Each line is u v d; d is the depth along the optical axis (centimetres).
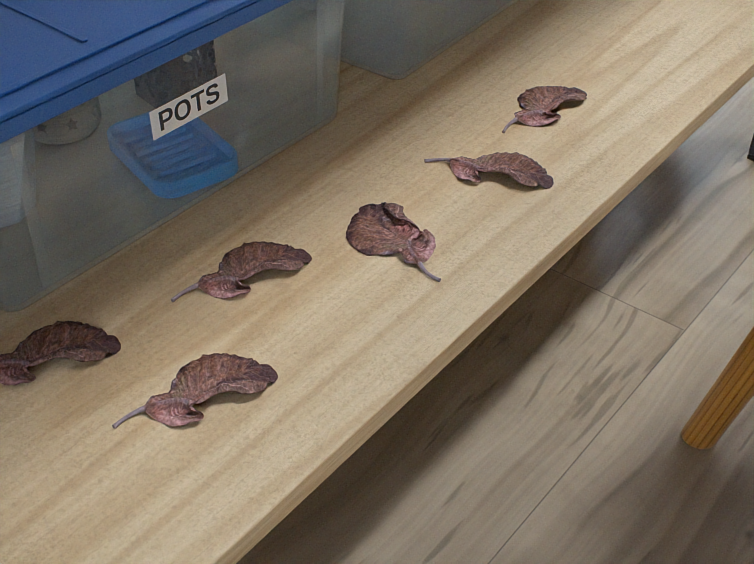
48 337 66.6
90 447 60.3
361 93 91.4
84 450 60.1
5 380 64.0
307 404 62.9
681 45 98.3
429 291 70.9
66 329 67.1
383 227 75.9
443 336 67.5
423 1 105.5
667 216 114.6
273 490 57.9
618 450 88.9
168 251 74.2
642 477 86.6
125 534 55.6
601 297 104.1
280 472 58.9
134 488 58.0
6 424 61.6
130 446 60.3
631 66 95.2
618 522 83.1
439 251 74.3
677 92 91.6
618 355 97.8
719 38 99.4
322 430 61.3
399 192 79.9
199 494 57.7
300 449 60.2
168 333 67.7
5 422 61.7
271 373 64.5
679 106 89.7
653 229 112.8
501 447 89.1
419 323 68.4
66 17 69.5
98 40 67.0
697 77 93.6
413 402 93.1
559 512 83.9
